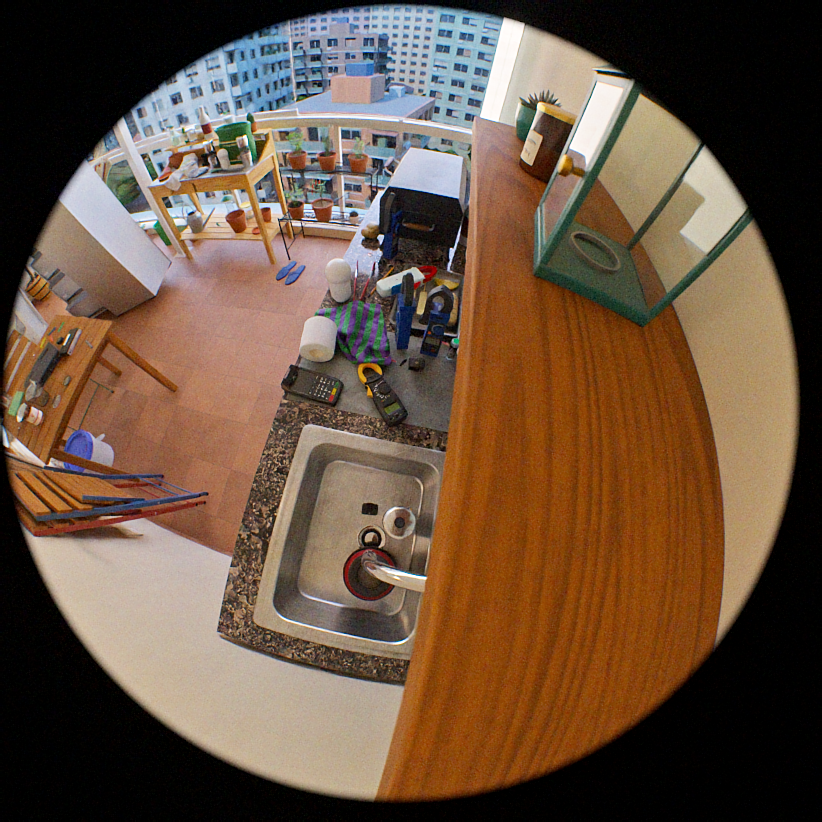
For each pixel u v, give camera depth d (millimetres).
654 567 112
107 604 376
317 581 720
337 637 530
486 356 156
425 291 959
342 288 842
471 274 188
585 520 122
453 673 91
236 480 1488
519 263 196
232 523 1388
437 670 92
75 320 1005
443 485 146
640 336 181
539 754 70
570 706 82
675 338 188
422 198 815
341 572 738
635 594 106
